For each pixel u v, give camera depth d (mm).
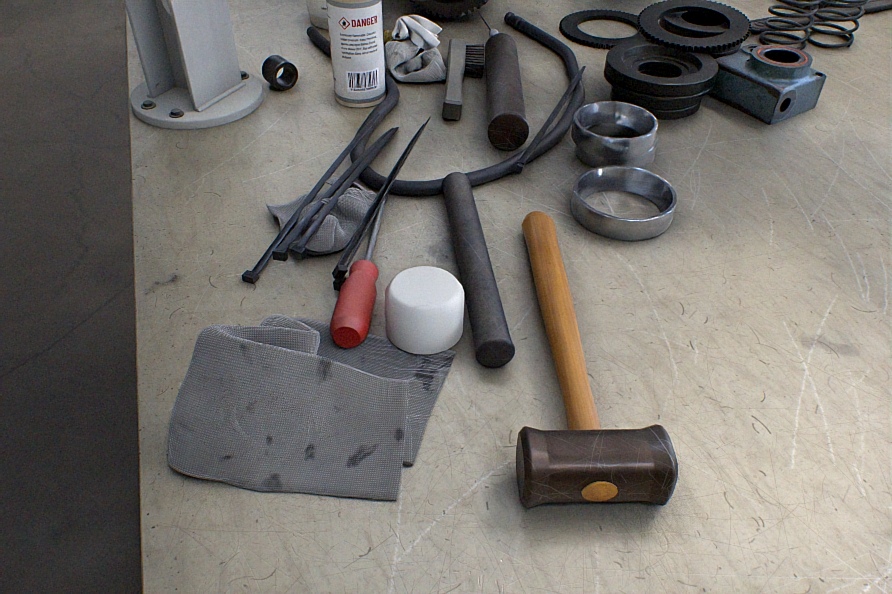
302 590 453
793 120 932
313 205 722
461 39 1049
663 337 628
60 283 1940
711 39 969
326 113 930
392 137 886
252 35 1117
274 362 519
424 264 700
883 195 802
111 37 3186
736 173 834
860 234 747
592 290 674
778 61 951
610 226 726
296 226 686
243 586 455
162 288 668
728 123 924
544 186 808
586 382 550
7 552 1360
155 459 525
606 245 727
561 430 498
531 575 463
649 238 737
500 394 577
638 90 905
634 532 487
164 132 886
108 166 2387
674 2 1051
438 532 484
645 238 733
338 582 457
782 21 1127
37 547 1368
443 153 859
